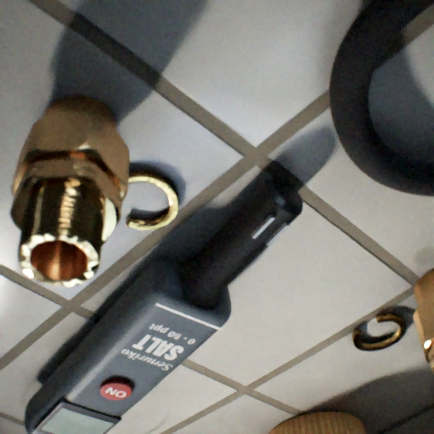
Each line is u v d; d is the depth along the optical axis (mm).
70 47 177
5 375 288
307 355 289
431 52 184
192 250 236
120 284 247
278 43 180
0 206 216
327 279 253
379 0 159
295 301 261
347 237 237
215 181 214
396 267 251
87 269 159
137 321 230
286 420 331
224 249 216
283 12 173
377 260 247
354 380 308
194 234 231
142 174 207
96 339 246
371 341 285
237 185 216
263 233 209
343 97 177
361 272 251
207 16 173
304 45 181
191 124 198
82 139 166
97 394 257
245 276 248
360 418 337
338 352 289
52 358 280
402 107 197
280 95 192
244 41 179
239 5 171
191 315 228
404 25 161
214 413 321
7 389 297
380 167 196
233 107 195
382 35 162
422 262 250
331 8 173
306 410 325
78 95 187
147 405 312
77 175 158
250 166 211
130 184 213
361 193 222
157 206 221
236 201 221
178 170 210
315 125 201
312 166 212
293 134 203
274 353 286
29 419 276
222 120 198
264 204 205
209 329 235
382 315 269
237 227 212
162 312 226
